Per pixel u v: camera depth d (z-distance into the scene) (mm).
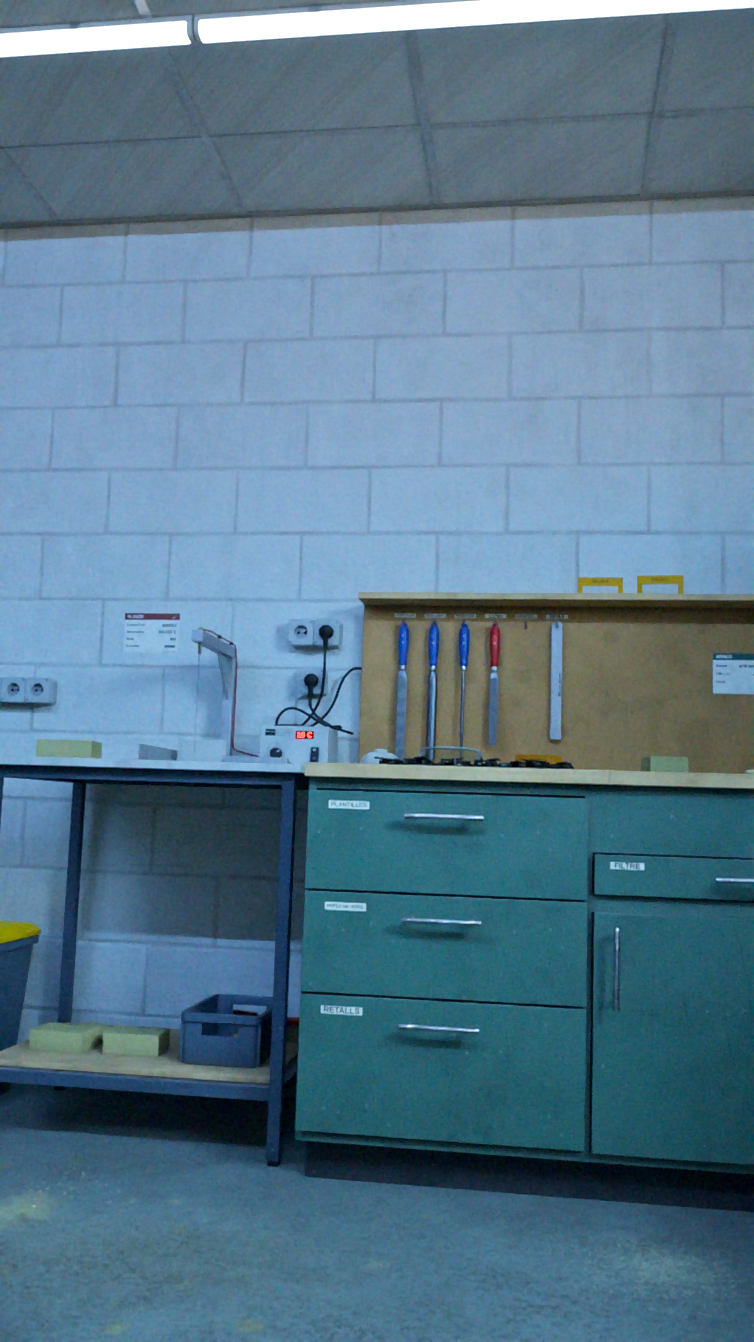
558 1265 2017
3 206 3459
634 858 2382
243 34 2579
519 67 2739
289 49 2701
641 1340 1735
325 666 3183
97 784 3304
